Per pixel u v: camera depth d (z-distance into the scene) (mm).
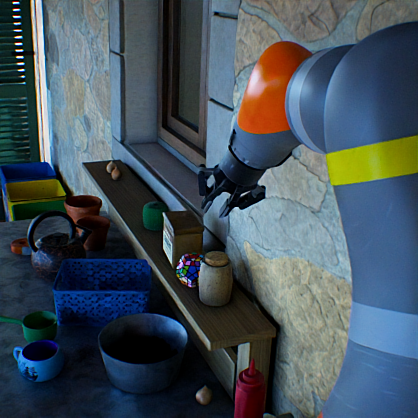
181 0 2336
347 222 504
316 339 1159
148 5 2294
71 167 3684
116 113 2452
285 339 1278
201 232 1499
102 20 2529
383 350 470
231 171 994
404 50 461
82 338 1599
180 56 2413
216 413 1341
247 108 890
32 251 1879
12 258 2030
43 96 5580
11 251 2081
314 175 1100
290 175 1178
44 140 5726
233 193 1063
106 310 1637
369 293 489
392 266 468
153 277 1904
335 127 492
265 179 1276
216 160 1529
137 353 1526
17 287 1845
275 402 1351
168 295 1772
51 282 1882
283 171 1203
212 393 1366
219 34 1429
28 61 4226
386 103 456
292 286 1224
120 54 2363
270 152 921
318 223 1112
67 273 1799
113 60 2410
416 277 457
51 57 3940
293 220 1197
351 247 508
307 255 1157
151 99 2429
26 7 4101
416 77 454
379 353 472
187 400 1379
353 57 487
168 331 1530
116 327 1513
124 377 1371
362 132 466
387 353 466
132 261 1802
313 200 1110
